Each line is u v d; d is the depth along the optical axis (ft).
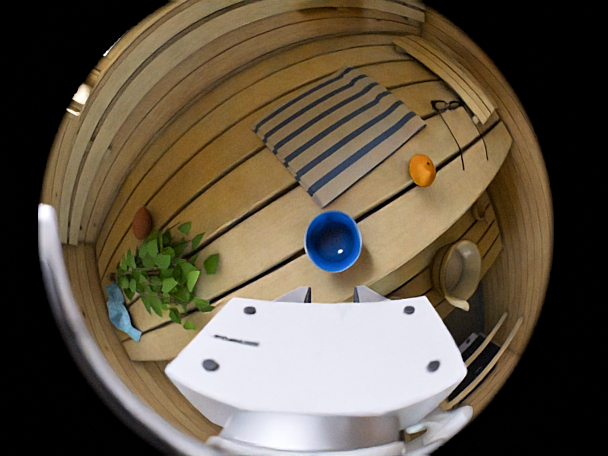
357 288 0.471
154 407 0.999
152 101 1.066
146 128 1.297
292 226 1.093
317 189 1.065
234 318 0.273
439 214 0.920
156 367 1.893
